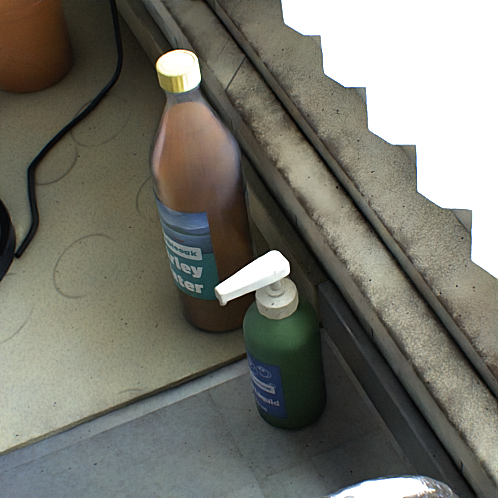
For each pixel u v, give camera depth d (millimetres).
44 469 1140
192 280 1170
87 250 1315
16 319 1261
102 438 1157
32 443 1166
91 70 1513
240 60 1170
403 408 1075
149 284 1275
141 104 1462
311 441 1132
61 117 1461
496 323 913
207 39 1196
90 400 1185
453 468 1030
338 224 1020
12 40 1439
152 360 1210
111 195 1366
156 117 1444
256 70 1160
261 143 1095
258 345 1065
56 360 1221
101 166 1398
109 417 1170
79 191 1375
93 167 1398
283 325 1058
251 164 1324
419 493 774
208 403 1172
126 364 1210
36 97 1490
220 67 1166
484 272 947
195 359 1205
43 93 1493
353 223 1019
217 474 1119
